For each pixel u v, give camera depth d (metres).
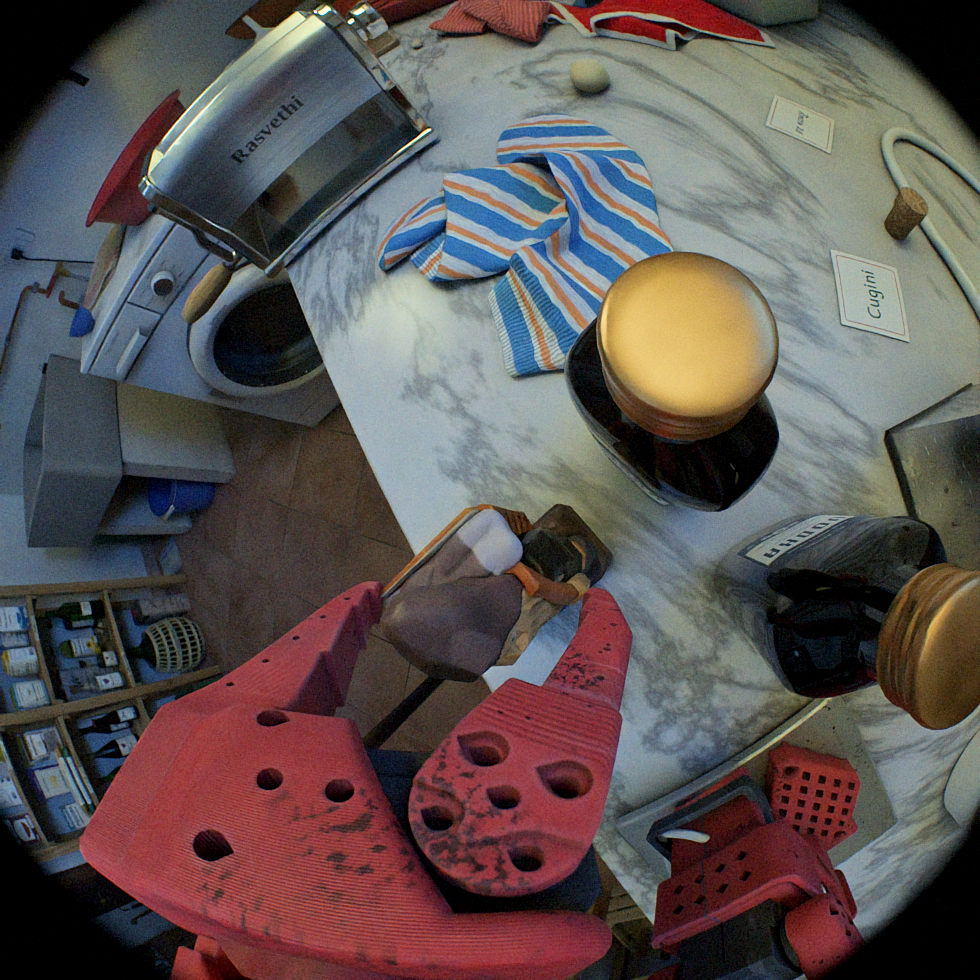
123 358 0.642
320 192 0.266
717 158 0.181
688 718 0.174
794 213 0.165
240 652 1.495
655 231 0.192
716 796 0.114
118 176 0.510
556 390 0.209
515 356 0.212
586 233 0.204
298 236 0.268
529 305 0.207
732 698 0.167
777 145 0.166
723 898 0.066
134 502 1.396
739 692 0.167
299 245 0.273
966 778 0.081
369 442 0.246
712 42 0.176
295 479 1.411
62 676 0.928
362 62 0.170
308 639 0.080
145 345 0.678
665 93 0.192
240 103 0.155
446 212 0.225
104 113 0.411
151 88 0.451
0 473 0.954
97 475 0.926
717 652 0.173
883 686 0.052
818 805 0.119
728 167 0.179
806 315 0.165
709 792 0.127
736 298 0.056
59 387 0.854
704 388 0.058
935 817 0.094
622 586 0.192
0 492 1.008
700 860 0.093
